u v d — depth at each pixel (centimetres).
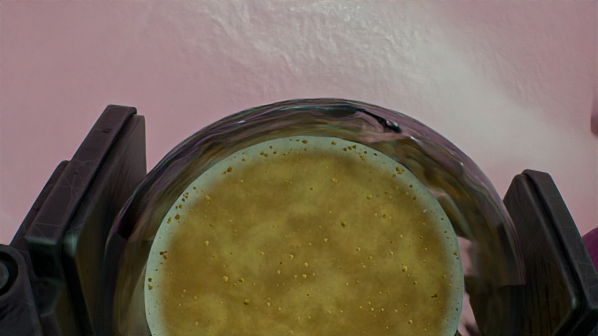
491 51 17.7
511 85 17.8
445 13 17.5
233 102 17.0
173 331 10.3
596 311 6.8
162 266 10.3
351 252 10.5
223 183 10.3
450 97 17.6
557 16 17.9
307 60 17.2
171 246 10.2
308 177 10.4
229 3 16.9
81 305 7.3
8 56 16.3
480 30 17.6
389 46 17.4
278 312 10.5
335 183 10.5
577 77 18.0
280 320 10.5
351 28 17.2
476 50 17.6
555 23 17.9
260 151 10.3
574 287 7.2
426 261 10.7
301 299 10.5
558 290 7.5
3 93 16.3
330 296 10.5
